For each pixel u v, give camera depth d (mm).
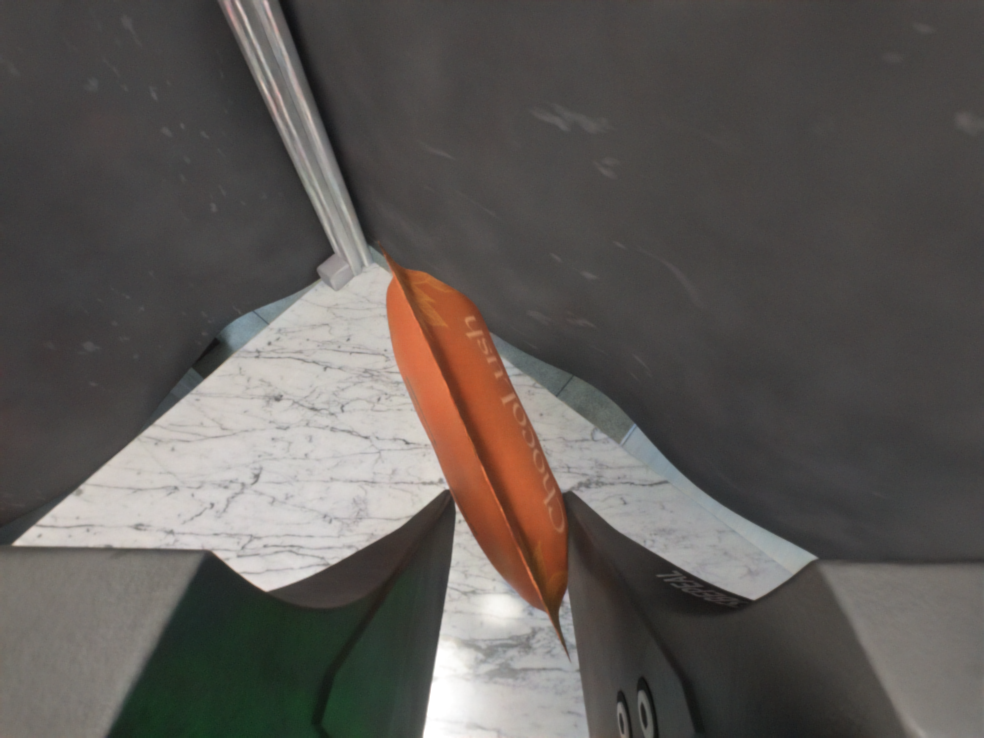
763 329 205
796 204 162
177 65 244
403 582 83
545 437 355
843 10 122
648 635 64
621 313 280
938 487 202
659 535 326
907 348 162
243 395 370
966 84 112
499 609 308
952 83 114
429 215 310
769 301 194
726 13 140
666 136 181
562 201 234
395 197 321
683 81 162
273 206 336
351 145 317
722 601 67
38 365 278
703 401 270
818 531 290
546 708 286
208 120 271
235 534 328
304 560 321
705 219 195
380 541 96
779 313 193
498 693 290
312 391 371
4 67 210
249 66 264
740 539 325
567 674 293
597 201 223
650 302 256
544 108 198
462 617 307
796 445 236
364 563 84
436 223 313
